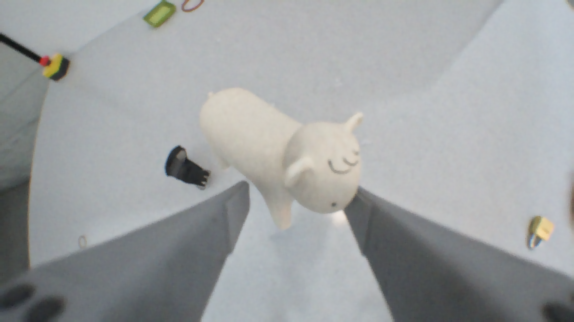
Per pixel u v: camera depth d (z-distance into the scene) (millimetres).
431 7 353
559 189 246
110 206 359
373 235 60
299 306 284
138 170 363
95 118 414
